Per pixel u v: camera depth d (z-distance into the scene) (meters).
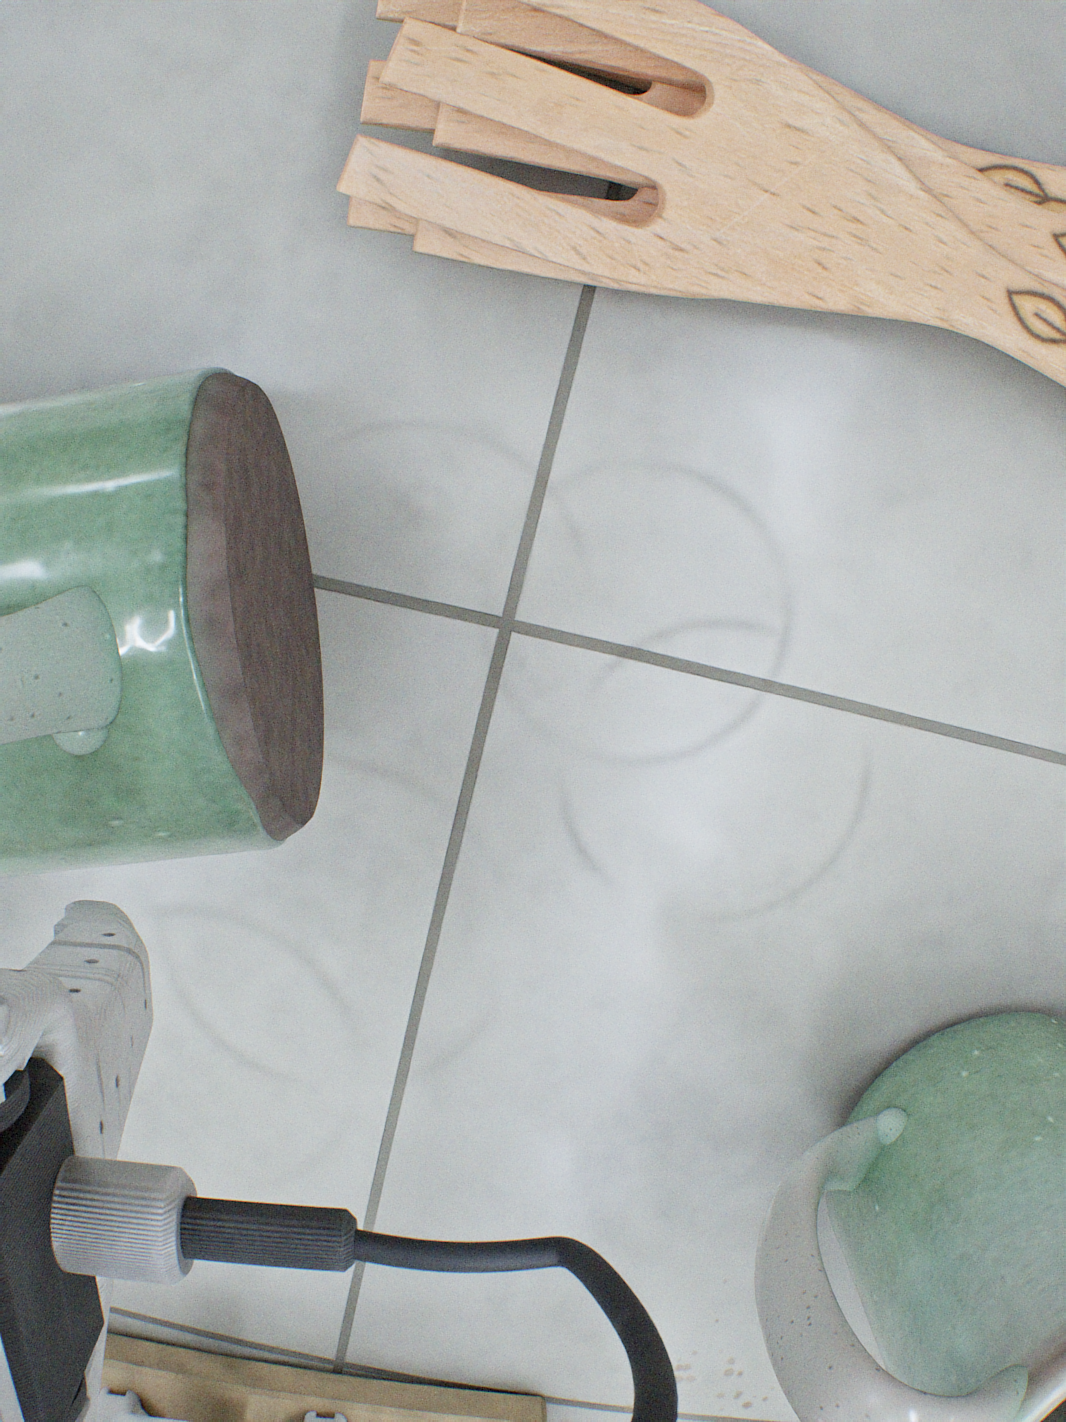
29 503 0.166
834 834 0.263
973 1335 0.186
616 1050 0.272
